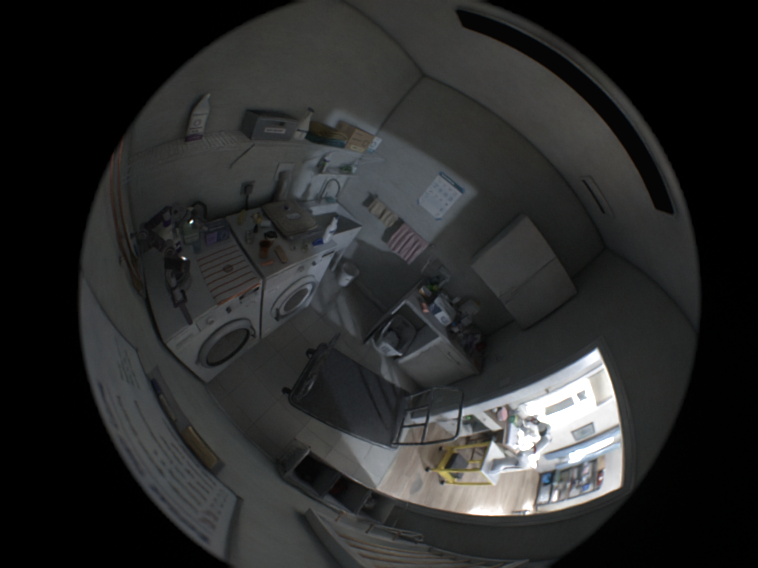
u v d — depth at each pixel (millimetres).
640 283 508
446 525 544
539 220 1368
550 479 2140
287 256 1155
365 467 1413
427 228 1953
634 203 306
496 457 1334
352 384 1627
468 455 2052
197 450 184
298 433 1321
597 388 1258
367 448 1558
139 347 206
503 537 257
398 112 1408
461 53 406
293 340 1822
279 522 196
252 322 1205
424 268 2188
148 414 100
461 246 1876
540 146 944
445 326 1816
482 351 1981
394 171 1792
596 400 1300
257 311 1167
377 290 2649
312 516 336
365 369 1791
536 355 1263
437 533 508
